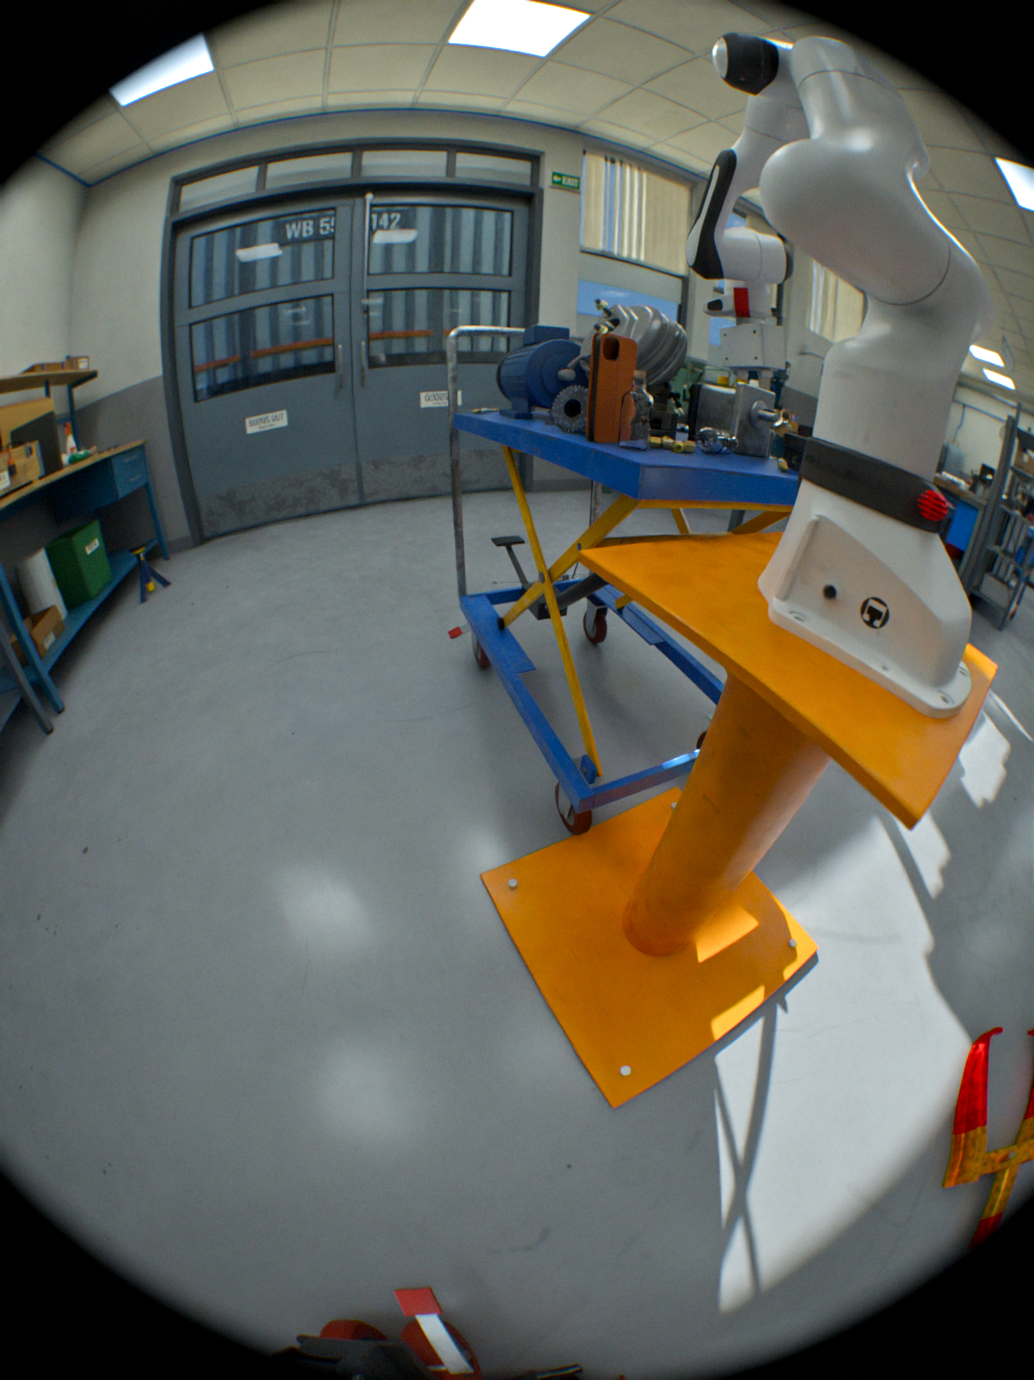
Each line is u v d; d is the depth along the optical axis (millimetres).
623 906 776
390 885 805
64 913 549
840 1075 439
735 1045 540
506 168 1661
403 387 2575
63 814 763
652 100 897
